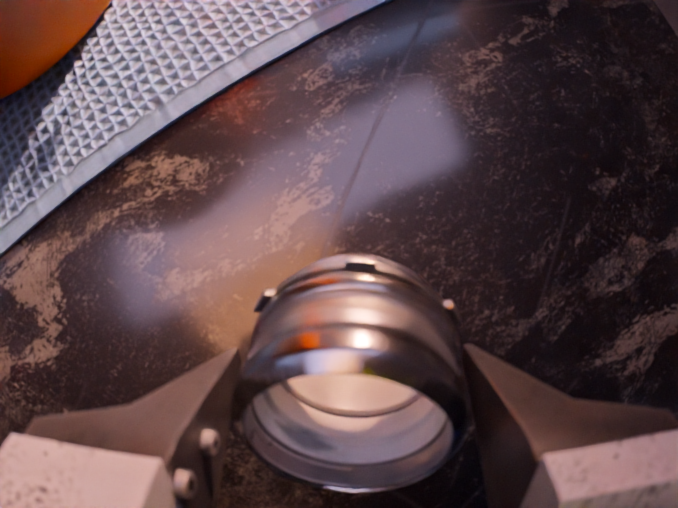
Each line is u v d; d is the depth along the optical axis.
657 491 0.059
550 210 0.197
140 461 0.071
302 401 0.153
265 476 0.187
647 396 0.187
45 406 0.191
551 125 0.201
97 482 0.065
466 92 0.202
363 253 0.196
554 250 0.195
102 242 0.198
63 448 0.071
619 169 0.198
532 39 0.205
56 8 0.168
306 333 0.104
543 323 0.192
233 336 0.193
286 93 0.203
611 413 0.079
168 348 0.193
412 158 0.200
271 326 0.128
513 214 0.197
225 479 0.187
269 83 0.204
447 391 0.102
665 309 0.191
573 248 0.195
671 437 0.066
